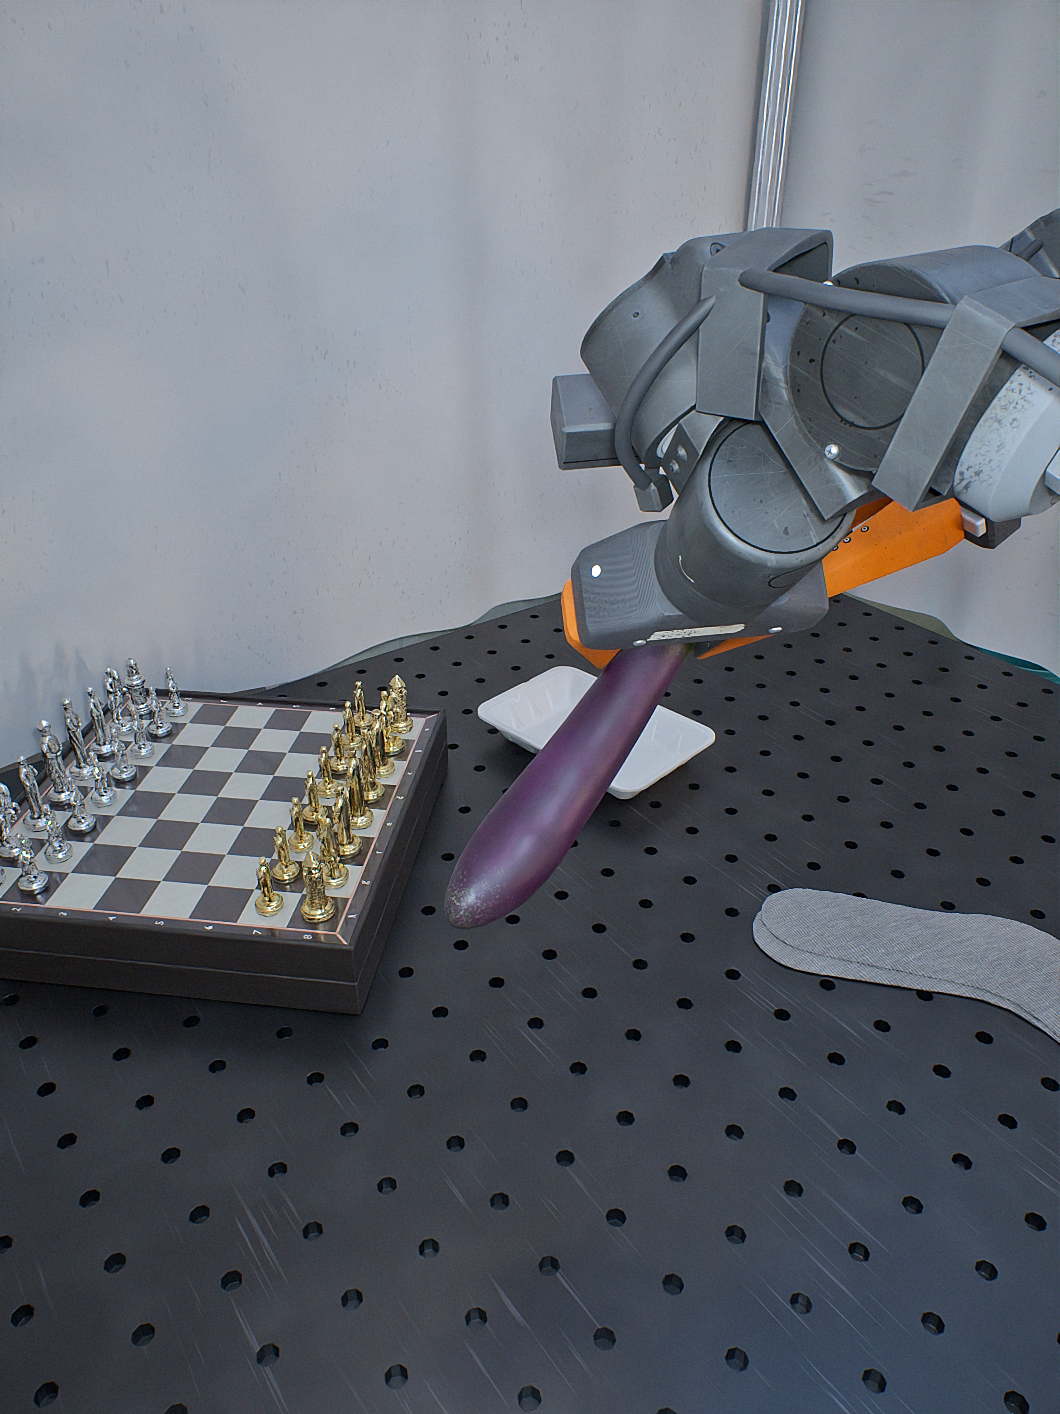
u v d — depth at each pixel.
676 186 1.267
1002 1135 0.686
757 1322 0.582
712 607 0.400
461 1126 0.692
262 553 1.128
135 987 0.791
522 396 1.267
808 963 0.817
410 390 1.166
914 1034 0.759
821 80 1.233
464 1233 0.627
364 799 0.866
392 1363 0.563
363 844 0.848
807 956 0.824
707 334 0.325
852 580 0.560
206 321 0.995
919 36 1.136
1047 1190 0.651
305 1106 0.706
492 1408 0.544
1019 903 0.882
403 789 0.915
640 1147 0.678
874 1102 0.708
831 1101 0.709
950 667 1.244
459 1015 0.775
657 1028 0.764
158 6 0.867
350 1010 0.772
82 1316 0.585
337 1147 0.678
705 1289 0.598
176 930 0.756
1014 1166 0.666
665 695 1.198
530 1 1.061
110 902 0.788
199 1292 0.596
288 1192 0.650
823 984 0.810
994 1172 0.662
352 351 1.113
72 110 0.872
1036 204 1.099
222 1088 0.718
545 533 1.372
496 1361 0.564
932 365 0.262
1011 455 0.263
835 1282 0.601
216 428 1.045
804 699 1.179
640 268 1.301
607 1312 0.586
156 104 0.898
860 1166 0.666
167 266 0.959
